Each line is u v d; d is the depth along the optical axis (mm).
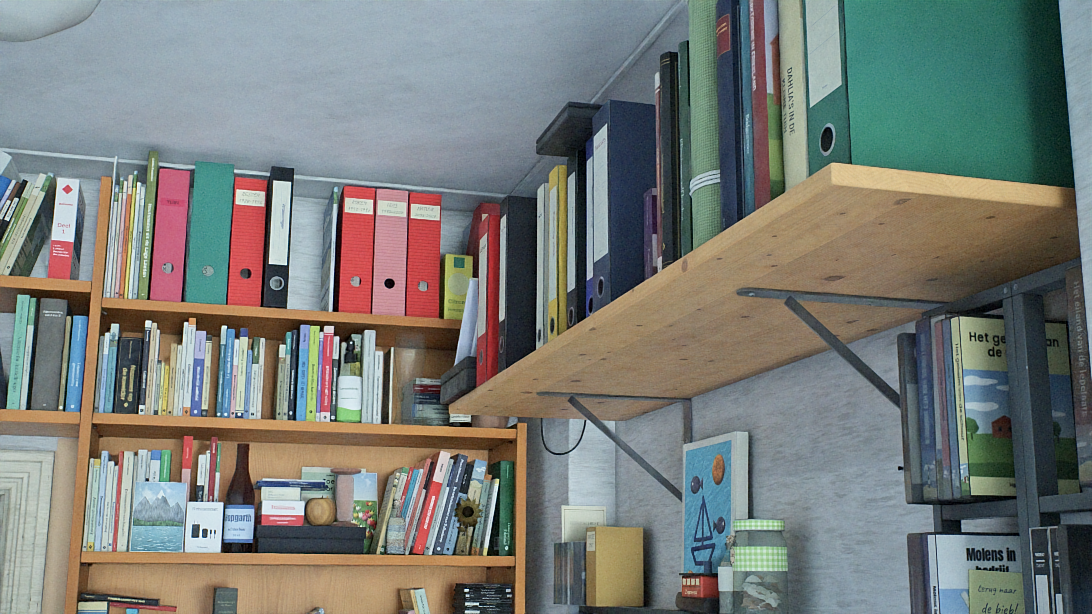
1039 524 1212
